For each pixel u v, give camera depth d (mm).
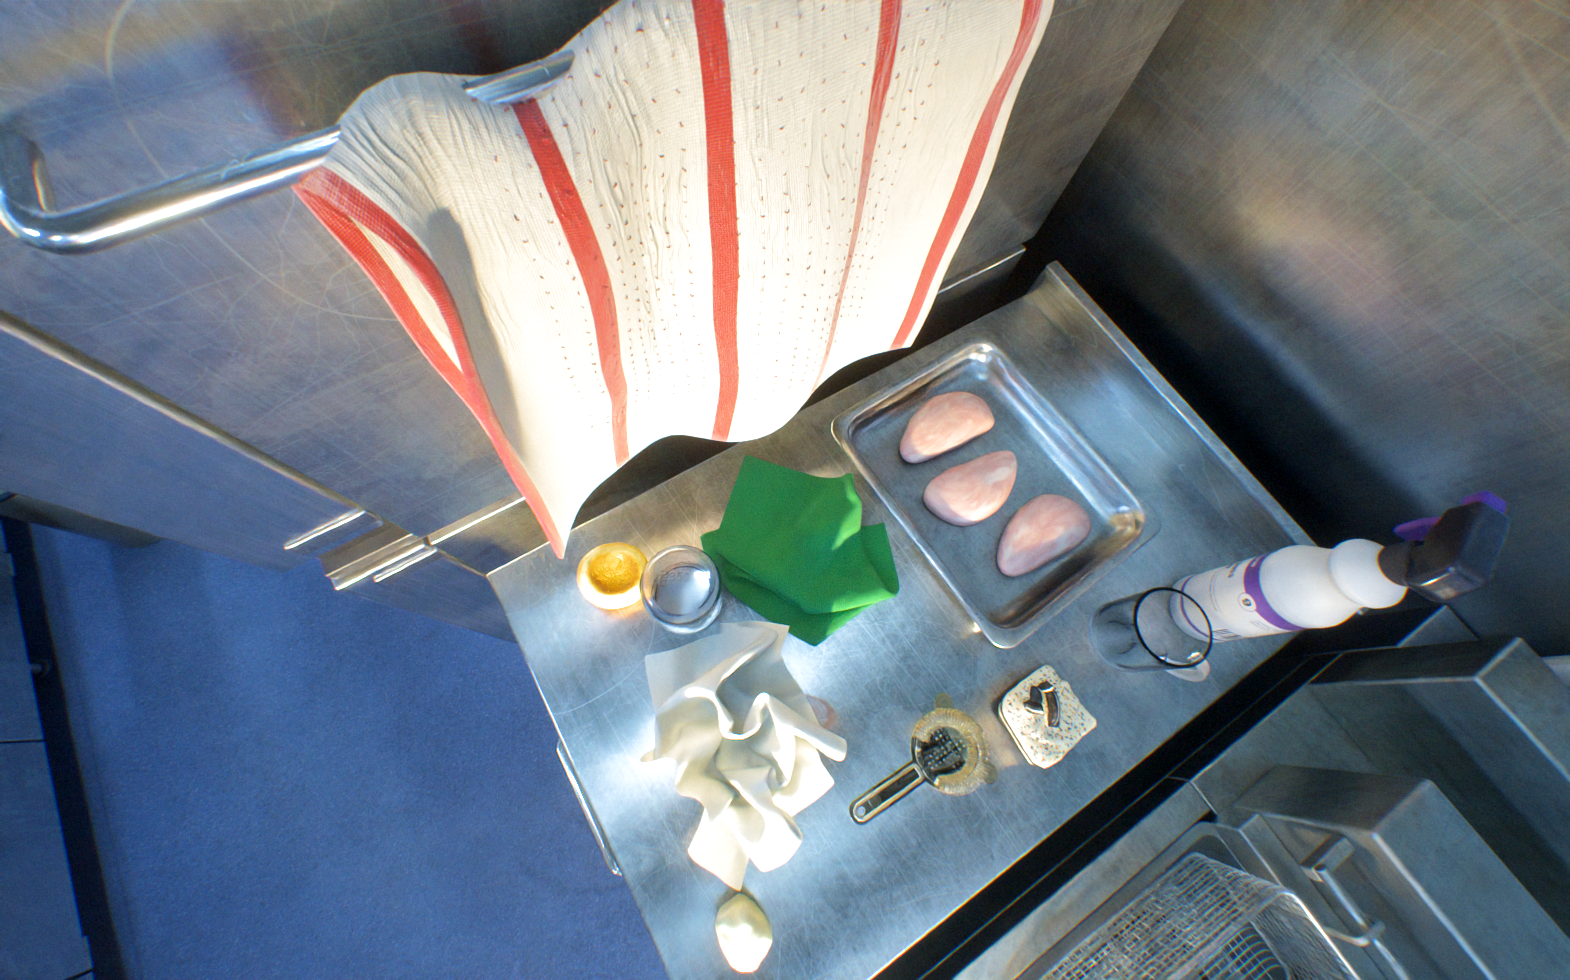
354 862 1320
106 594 1486
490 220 257
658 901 575
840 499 706
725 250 358
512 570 678
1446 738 575
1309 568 547
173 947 1249
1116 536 723
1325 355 657
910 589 698
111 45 209
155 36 212
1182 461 765
